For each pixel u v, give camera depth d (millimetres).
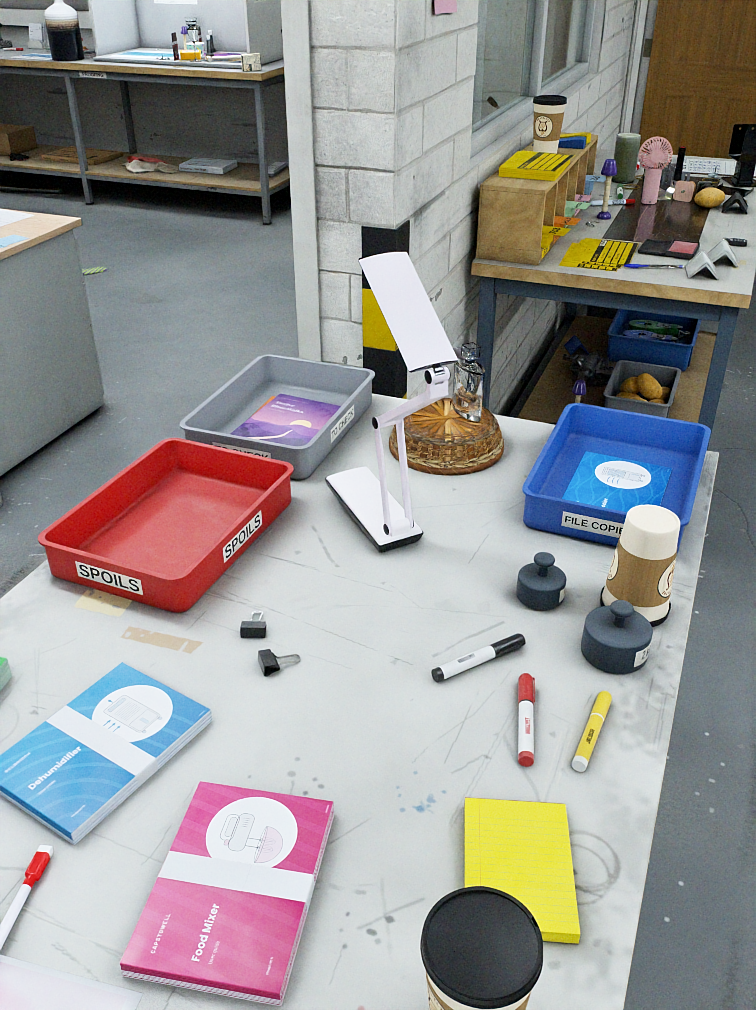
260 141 5556
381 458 1313
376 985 820
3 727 1083
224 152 6434
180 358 4085
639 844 943
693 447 1594
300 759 1040
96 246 5471
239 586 1308
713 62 4957
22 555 2834
